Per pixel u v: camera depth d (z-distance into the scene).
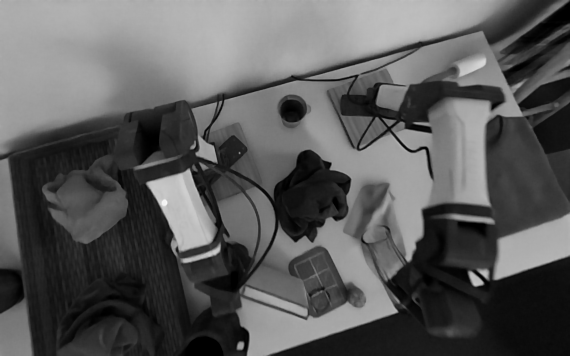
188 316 0.707
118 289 0.690
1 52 0.471
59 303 0.713
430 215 0.363
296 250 0.750
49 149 0.749
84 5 0.433
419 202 0.777
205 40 0.588
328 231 0.760
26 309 0.652
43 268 0.722
